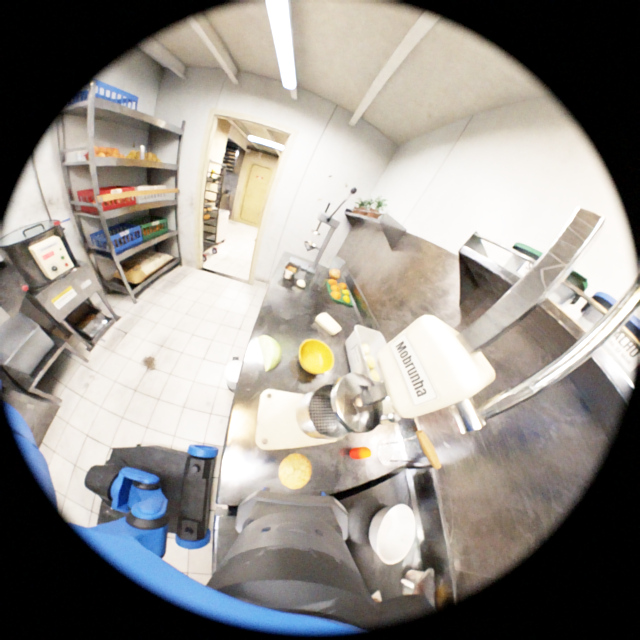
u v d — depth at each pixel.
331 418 0.239
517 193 0.157
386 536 0.129
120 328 0.710
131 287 0.877
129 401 0.489
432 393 0.065
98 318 0.532
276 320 0.587
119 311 0.772
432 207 0.517
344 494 0.234
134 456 0.270
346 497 0.217
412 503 0.210
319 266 1.279
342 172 1.072
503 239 0.233
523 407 0.127
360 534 0.137
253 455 0.236
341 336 0.695
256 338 0.482
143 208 0.659
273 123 0.689
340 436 0.176
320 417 0.233
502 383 0.195
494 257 0.266
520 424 0.117
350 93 0.426
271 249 1.654
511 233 0.206
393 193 0.848
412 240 0.634
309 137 0.817
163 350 0.862
